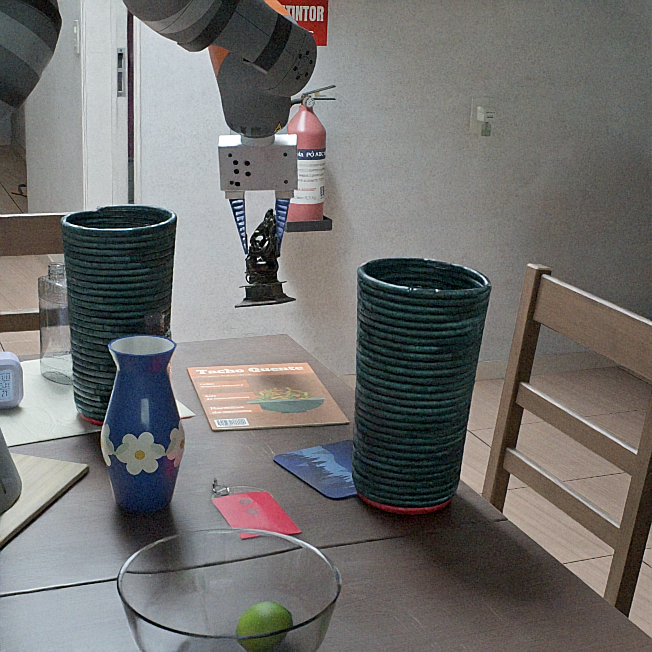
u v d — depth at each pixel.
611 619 1.248
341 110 3.790
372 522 1.448
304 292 3.925
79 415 1.744
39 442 1.645
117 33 4.415
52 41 1.366
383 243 3.983
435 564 1.352
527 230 4.183
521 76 3.999
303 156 3.632
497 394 4.146
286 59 1.643
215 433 1.703
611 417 3.970
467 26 3.872
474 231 4.103
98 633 1.184
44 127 5.395
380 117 3.848
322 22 3.680
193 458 1.614
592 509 1.841
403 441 1.424
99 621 1.206
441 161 3.977
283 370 1.966
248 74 1.676
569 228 4.248
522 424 3.884
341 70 3.752
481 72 3.939
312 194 3.674
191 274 3.758
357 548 1.382
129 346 1.446
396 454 1.432
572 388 4.237
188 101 3.595
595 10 4.034
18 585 1.268
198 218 3.714
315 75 3.724
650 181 4.323
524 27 3.951
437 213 4.028
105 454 1.428
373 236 3.962
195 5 1.525
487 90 3.966
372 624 1.222
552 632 1.219
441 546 1.395
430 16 3.813
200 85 3.595
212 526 1.421
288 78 1.667
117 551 1.351
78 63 4.539
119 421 1.407
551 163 4.142
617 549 1.769
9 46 1.318
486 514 1.482
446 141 3.963
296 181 1.823
